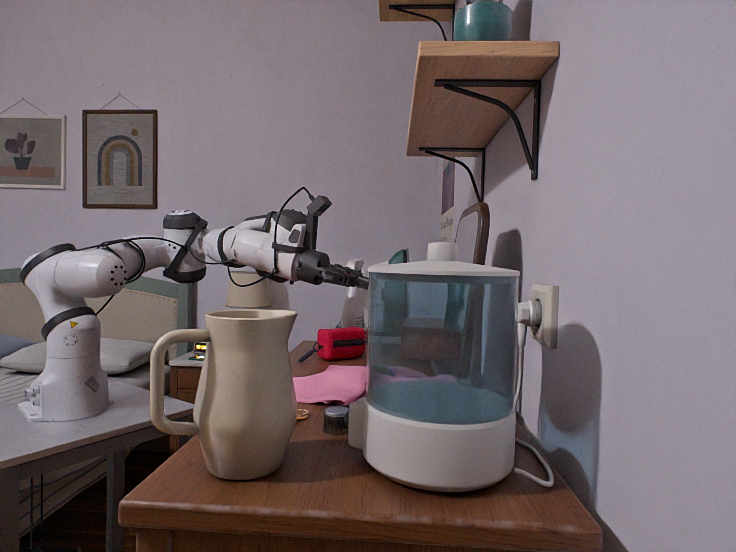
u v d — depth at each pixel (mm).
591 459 503
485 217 766
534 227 729
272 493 456
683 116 359
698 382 333
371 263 2569
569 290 579
